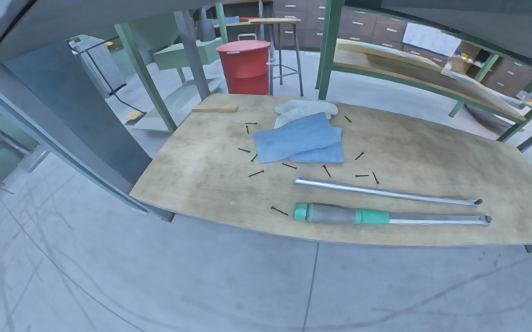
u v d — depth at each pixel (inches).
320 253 21.31
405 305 15.14
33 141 39.46
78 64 10.09
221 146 20.58
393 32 60.97
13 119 6.59
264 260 20.95
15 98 4.68
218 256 21.21
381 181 16.82
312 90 50.06
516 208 12.45
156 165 18.92
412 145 20.34
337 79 56.68
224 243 22.46
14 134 31.86
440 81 23.74
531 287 11.28
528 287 11.45
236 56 27.59
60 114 9.96
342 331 14.20
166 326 14.17
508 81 52.49
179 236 22.86
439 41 54.33
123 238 21.82
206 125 23.47
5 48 2.48
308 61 70.78
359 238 13.19
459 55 57.12
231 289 18.33
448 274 16.57
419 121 24.21
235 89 34.57
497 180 15.68
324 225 14.17
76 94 11.02
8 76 4.02
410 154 19.25
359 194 15.96
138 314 14.60
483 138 22.06
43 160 35.33
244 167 18.43
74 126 11.72
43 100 8.09
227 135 21.85
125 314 14.22
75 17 3.34
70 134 8.95
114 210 25.05
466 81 27.89
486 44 15.32
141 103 51.52
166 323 14.45
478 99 20.56
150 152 34.51
